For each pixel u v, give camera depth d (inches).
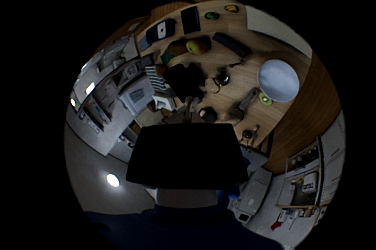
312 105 14.03
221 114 17.44
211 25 4.06
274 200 44.79
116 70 30.26
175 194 2.05
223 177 2.42
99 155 42.84
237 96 12.18
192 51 7.21
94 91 20.42
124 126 68.71
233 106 14.18
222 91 13.01
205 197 2.24
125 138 75.28
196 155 2.12
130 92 43.83
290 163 44.04
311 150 22.64
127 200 39.67
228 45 5.74
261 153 24.29
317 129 16.46
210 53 8.32
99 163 36.60
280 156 47.64
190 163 2.13
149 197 73.34
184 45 7.11
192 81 10.86
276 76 5.96
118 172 60.11
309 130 21.21
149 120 97.39
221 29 4.33
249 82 9.24
